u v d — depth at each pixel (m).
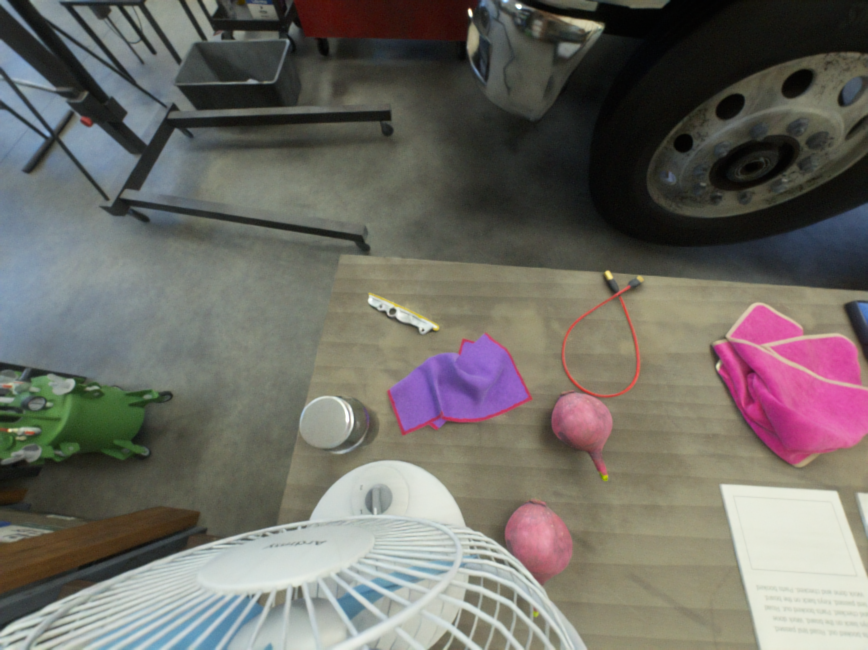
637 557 0.360
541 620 0.341
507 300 0.485
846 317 0.461
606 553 0.362
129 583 0.136
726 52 0.806
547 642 0.098
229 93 1.749
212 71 1.977
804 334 0.453
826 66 0.805
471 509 0.382
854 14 0.688
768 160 0.981
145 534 0.926
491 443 0.409
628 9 1.243
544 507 0.342
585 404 0.360
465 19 1.844
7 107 1.693
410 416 0.422
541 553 0.304
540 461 0.400
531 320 0.471
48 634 0.099
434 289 0.495
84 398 1.004
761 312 0.465
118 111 1.395
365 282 0.503
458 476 0.396
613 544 0.365
